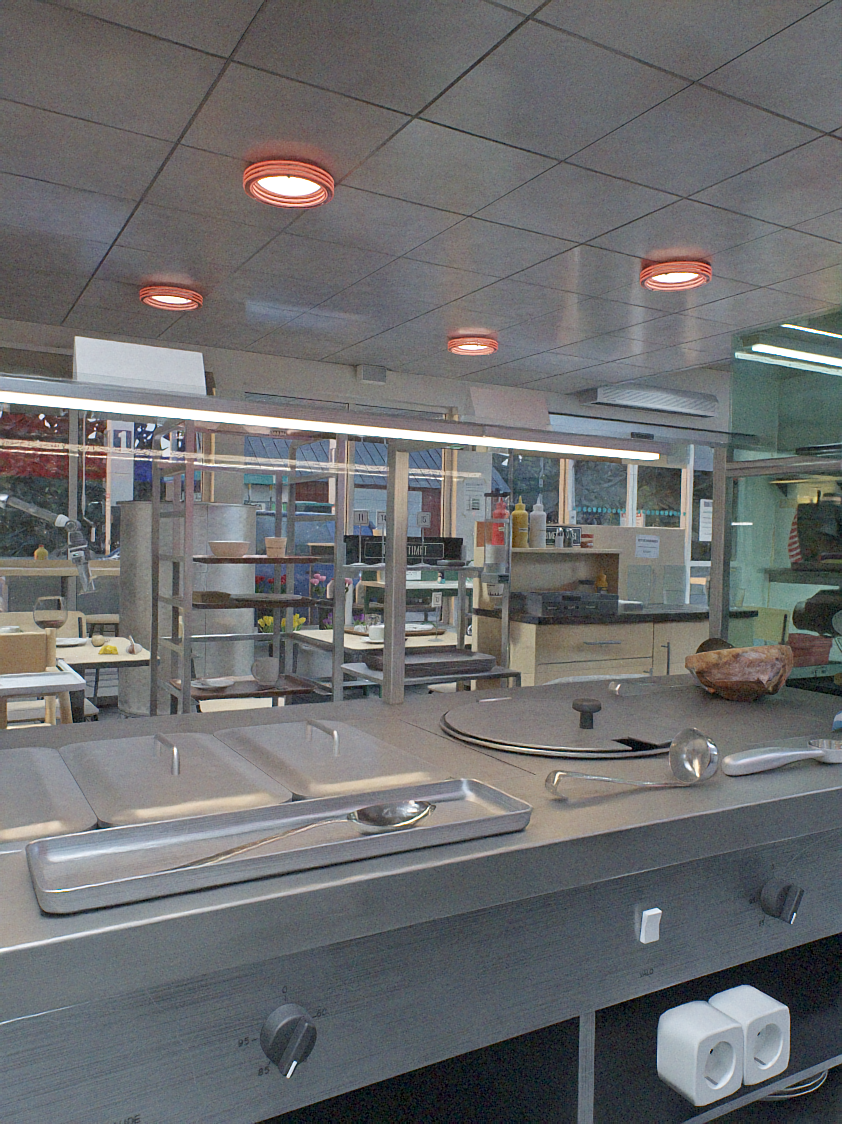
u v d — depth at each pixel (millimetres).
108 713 5640
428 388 6995
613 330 5395
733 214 3496
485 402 1290
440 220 3614
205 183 3296
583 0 2152
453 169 3122
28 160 3141
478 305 4887
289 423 971
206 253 4102
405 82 2544
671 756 929
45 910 564
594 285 4472
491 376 6953
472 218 3585
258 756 958
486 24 2256
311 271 4336
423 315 5127
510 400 1321
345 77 2525
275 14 2235
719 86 2538
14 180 3321
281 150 3002
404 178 3207
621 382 7059
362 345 5947
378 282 4494
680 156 2989
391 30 2291
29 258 4250
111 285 4667
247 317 5266
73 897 561
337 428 1001
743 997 844
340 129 2840
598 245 3878
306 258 4138
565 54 2386
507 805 784
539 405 1353
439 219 3604
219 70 2505
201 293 4774
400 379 6865
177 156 3071
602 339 5635
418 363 6506
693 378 8473
